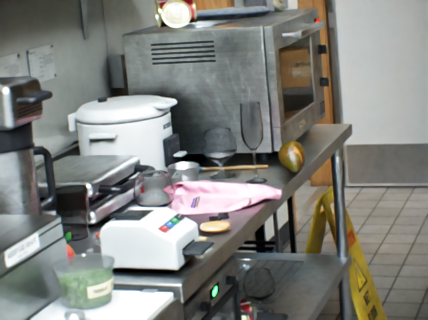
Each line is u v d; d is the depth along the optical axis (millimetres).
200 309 2264
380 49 5840
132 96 2905
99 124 2731
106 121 2708
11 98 2056
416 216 5368
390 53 5825
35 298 1865
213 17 3189
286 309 3021
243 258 3541
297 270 3315
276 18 3036
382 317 3809
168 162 2779
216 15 3177
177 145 2821
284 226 5100
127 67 3002
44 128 2856
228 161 2988
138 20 3467
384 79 5873
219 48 2889
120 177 2511
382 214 5467
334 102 6165
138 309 1837
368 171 6036
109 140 2720
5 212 2128
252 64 2867
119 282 1998
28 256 1847
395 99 5879
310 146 3090
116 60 3227
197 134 2976
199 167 2911
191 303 2213
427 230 5107
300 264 3419
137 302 1874
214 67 2908
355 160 6048
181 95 2964
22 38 2746
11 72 2689
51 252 1924
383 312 3835
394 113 5900
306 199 5921
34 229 1877
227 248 2201
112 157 2609
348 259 3432
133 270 2062
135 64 2991
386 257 4754
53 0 2910
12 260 1794
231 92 2908
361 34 5857
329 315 4105
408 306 4117
